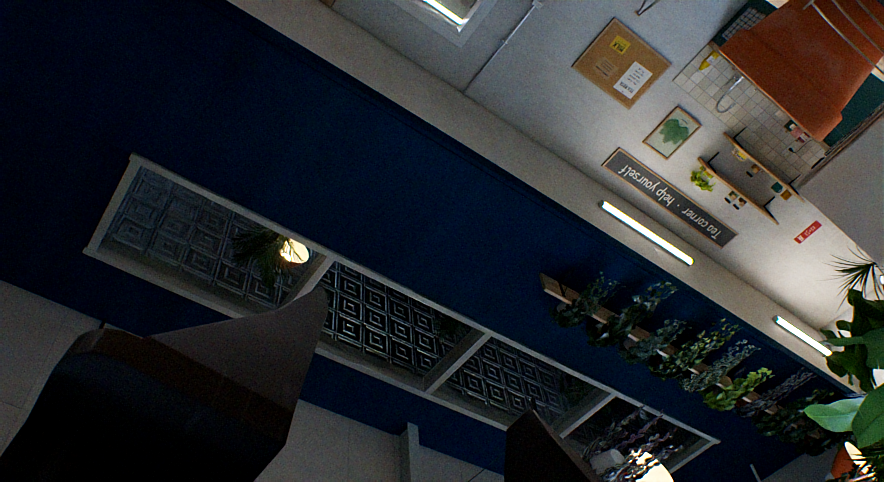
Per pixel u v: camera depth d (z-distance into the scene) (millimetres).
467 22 5348
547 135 6041
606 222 5670
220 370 88
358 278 7212
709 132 6133
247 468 88
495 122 5719
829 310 7727
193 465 88
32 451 82
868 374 4974
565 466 158
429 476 6514
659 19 5439
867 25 427
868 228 443
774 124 6115
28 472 80
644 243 5934
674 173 6387
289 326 122
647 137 6102
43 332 5034
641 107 5929
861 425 3584
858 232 445
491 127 5552
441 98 5292
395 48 5446
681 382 6311
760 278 7322
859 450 6756
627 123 6020
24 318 5013
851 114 5466
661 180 6407
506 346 8074
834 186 435
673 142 6162
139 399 82
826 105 445
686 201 6581
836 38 432
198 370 85
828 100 447
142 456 87
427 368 6849
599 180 6378
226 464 87
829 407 4175
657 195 6512
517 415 7232
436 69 5583
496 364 7676
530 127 5980
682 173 6393
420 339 7112
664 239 6453
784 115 5843
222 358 92
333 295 6744
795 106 445
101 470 86
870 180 429
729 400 6204
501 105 5828
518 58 5572
